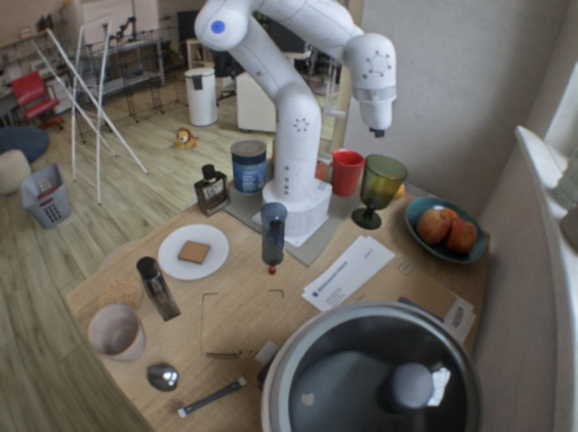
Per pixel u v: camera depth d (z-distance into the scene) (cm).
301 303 46.2
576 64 31.0
